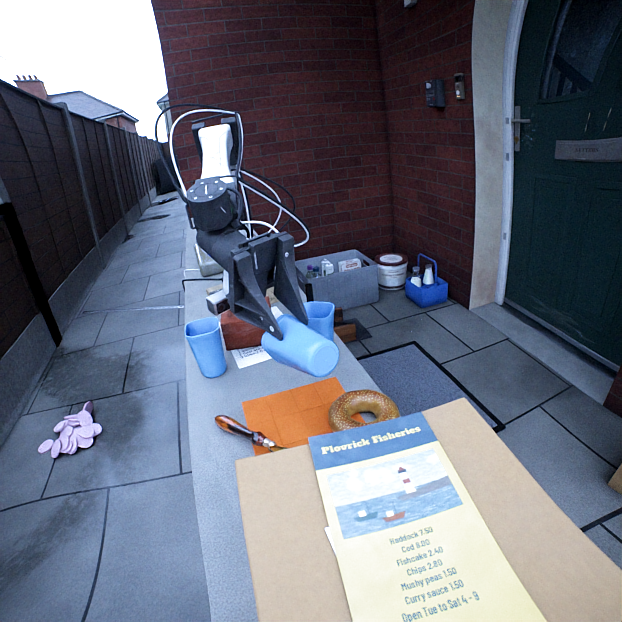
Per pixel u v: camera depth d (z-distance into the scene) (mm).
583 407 1156
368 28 1906
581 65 2968
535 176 1463
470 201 1708
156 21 1586
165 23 1602
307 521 220
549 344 1558
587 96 1125
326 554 196
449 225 1945
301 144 2160
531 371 1413
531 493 204
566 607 149
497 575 162
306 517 223
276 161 2165
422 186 2091
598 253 1241
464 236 1840
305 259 2278
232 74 1843
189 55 1718
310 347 446
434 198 2009
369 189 2420
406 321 1938
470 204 1715
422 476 239
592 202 1212
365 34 1921
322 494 238
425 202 2112
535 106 1329
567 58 3059
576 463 955
